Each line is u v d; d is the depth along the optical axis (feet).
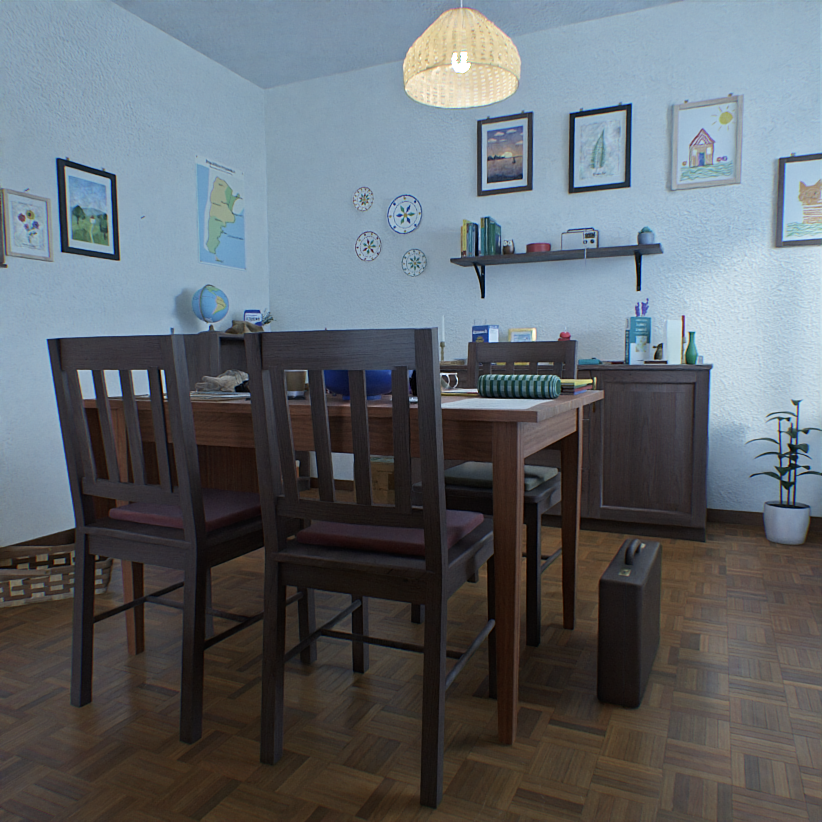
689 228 11.266
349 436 5.286
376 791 4.429
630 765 4.686
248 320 13.507
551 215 12.194
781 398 10.906
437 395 4.077
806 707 5.433
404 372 4.073
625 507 10.629
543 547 10.035
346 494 14.044
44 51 9.852
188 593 5.000
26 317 9.714
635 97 11.447
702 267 11.232
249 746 4.955
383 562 4.443
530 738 5.028
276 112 14.430
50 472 10.134
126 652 6.563
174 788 4.478
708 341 11.286
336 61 13.166
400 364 4.079
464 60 6.768
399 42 12.393
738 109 10.761
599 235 11.875
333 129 13.894
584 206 11.941
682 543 10.183
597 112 11.652
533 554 6.565
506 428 4.721
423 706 4.285
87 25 10.498
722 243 11.079
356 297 13.991
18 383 9.631
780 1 10.468
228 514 5.462
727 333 11.157
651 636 6.007
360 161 13.697
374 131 13.513
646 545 6.418
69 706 5.549
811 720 5.240
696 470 10.126
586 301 12.061
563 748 4.895
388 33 12.045
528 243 12.409
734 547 9.948
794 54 10.448
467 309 13.005
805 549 9.816
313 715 5.377
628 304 11.768
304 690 5.782
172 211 12.224
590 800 4.321
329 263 14.192
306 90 14.082
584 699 5.590
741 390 11.139
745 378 11.100
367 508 4.359
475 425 4.843
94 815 4.219
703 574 8.740
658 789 4.424
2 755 4.869
